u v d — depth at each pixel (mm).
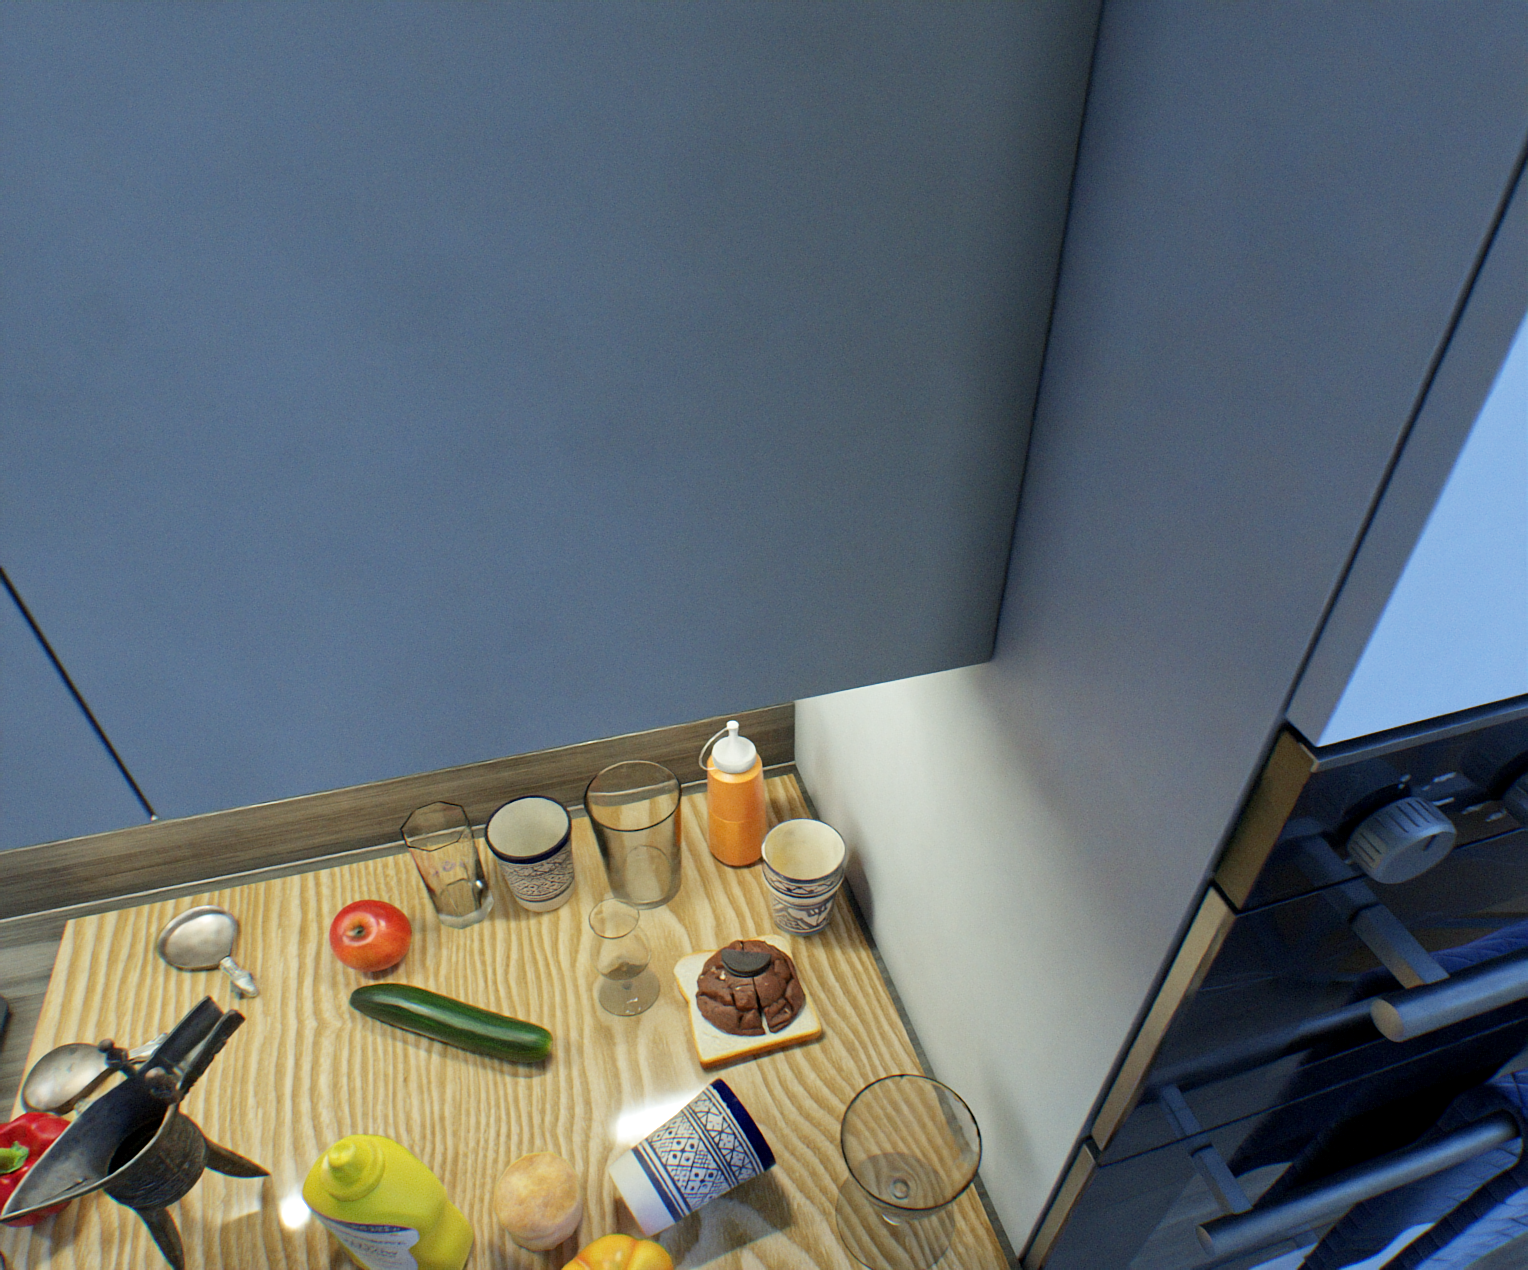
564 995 927
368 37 317
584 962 956
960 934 736
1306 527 331
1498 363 255
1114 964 516
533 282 382
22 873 957
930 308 437
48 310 339
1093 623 475
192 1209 768
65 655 422
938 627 562
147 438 376
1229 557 372
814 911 948
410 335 381
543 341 397
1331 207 295
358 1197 637
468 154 347
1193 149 347
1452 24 246
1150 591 425
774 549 495
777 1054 880
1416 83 260
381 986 897
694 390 430
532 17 327
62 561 396
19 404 355
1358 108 278
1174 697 423
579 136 354
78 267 334
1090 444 449
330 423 393
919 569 531
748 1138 753
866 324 433
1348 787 369
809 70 362
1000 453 498
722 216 386
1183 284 367
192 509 398
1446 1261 764
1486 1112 670
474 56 329
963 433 484
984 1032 725
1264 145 315
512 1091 851
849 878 1029
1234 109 324
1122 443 425
